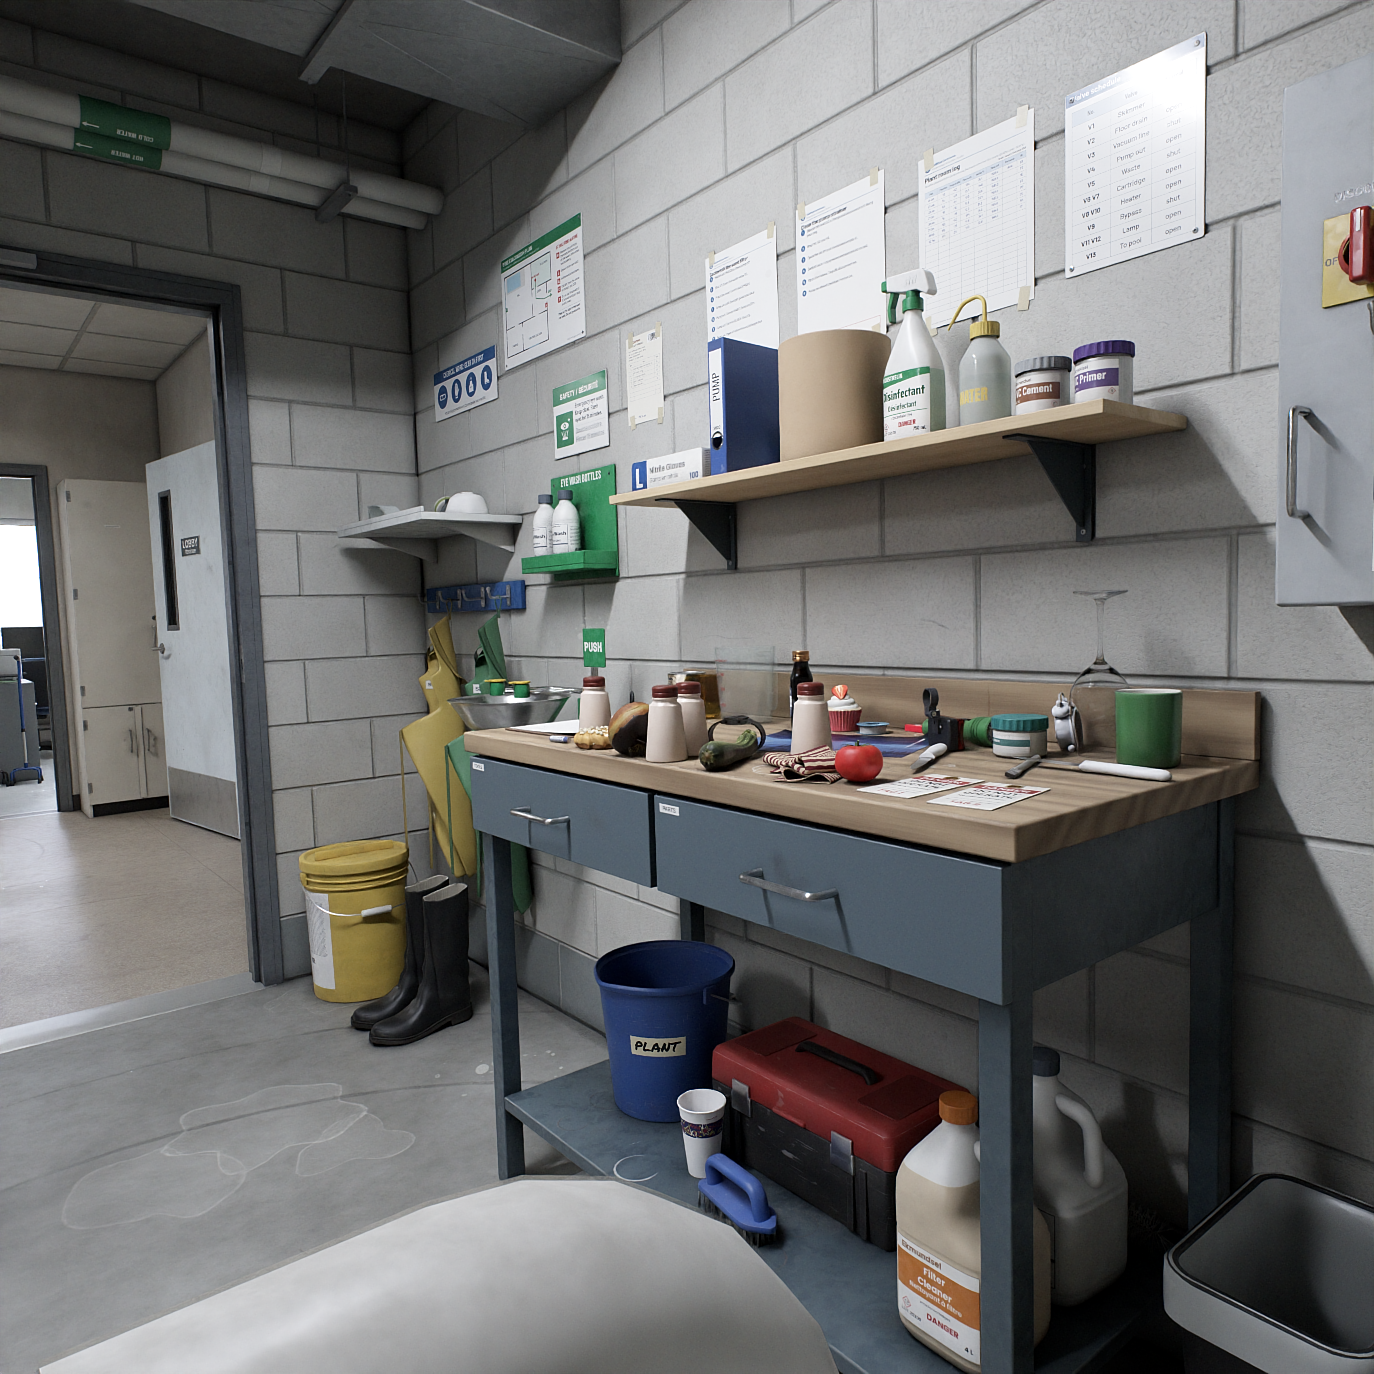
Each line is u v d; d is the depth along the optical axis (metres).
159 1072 2.485
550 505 2.558
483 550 2.970
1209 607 1.335
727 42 1.991
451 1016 2.712
